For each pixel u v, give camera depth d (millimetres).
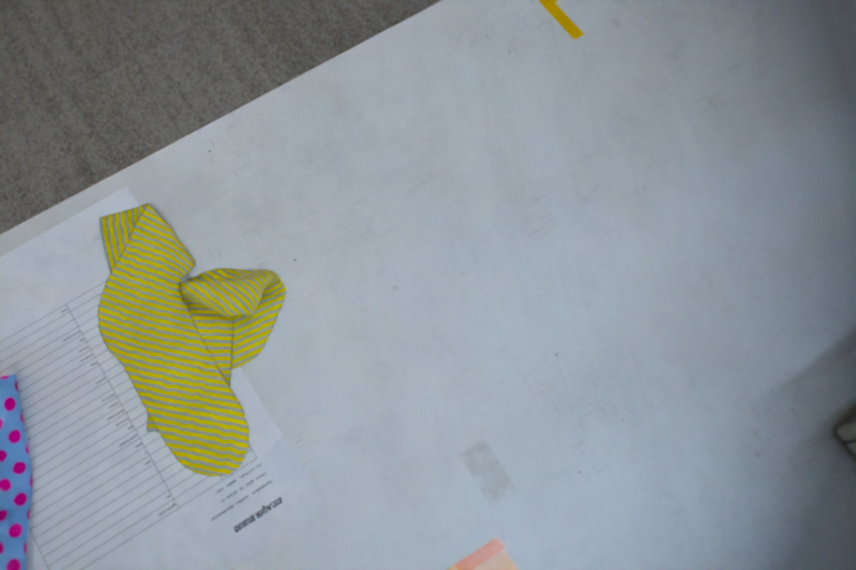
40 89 1763
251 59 1760
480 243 698
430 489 626
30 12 1841
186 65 1764
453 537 612
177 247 699
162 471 642
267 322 680
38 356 683
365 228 709
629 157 719
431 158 730
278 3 1810
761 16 765
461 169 725
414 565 606
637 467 623
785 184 701
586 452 629
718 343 654
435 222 707
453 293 682
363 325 677
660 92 741
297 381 663
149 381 665
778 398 635
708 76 745
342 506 625
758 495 610
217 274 698
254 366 669
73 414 663
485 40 773
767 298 665
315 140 744
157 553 620
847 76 736
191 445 645
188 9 1819
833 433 623
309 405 655
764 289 668
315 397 657
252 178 733
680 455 624
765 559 594
